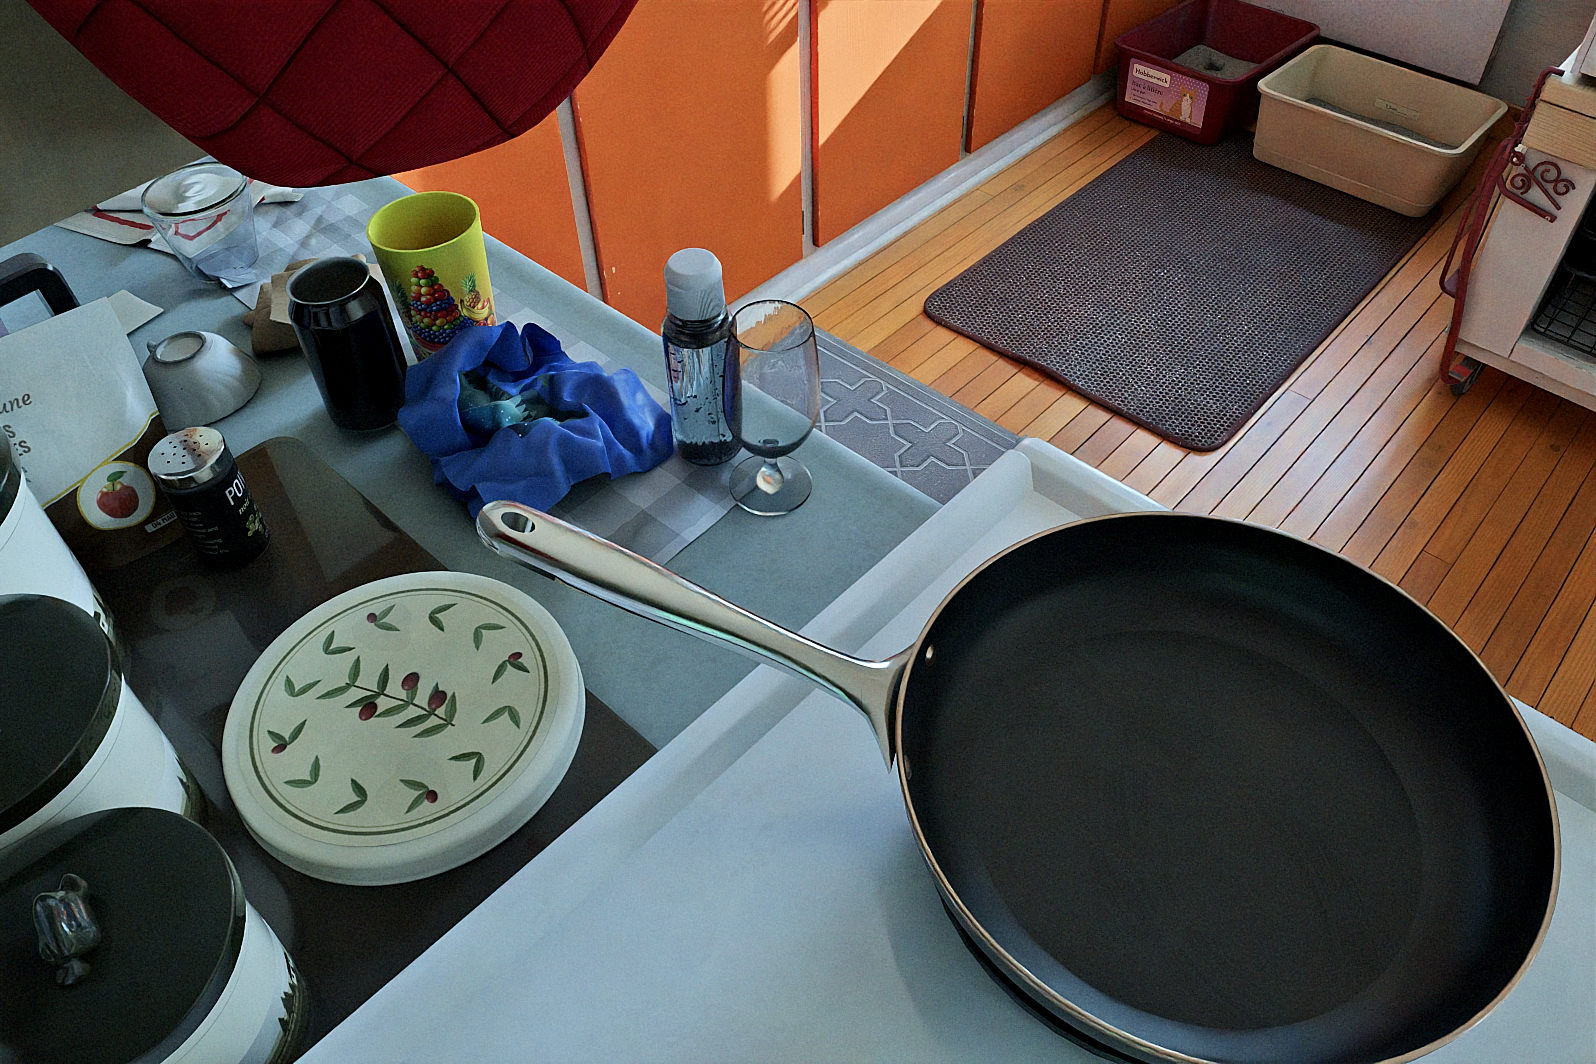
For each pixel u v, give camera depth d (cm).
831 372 220.3
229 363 86.9
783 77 201.5
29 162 25.0
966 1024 48.4
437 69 21.7
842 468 81.4
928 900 52.3
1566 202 178.0
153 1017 43.4
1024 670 58.6
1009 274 240.9
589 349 91.4
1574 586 180.1
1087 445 205.5
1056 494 69.6
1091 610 60.3
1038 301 234.0
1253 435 206.3
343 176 22.7
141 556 76.0
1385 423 207.8
